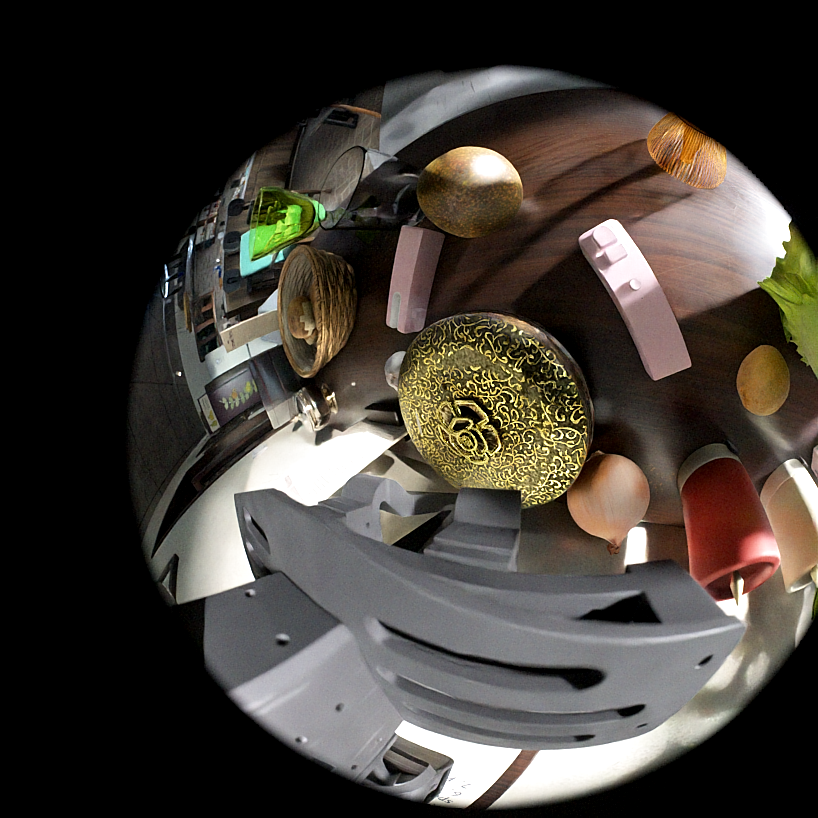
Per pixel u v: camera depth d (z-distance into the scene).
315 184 0.661
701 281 0.076
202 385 1.658
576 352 0.158
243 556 0.175
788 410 0.061
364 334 0.263
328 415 0.417
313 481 0.202
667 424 0.146
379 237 0.164
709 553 0.075
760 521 0.054
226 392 1.428
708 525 0.088
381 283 0.202
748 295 0.054
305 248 0.131
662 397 0.138
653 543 0.196
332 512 0.053
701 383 0.114
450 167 0.052
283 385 0.380
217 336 1.656
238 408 1.669
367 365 0.297
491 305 0.168
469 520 0.056
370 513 0.064
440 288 0.178
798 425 0.054
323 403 0.393
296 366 0.314
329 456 0.249
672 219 0.060
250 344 2.450
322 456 0.253
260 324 0.306
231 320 1.966
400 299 0.178
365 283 0.211
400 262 0.145
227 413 1.495
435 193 0.067
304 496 0.178
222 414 1.412
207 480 0.678
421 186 0.065
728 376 0.096
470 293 0.169
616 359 0.144
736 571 0.059
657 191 0.050
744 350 0.078
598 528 0.146
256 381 0.317
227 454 0.890
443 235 0.140
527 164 0.076
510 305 0.161
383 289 0.206
